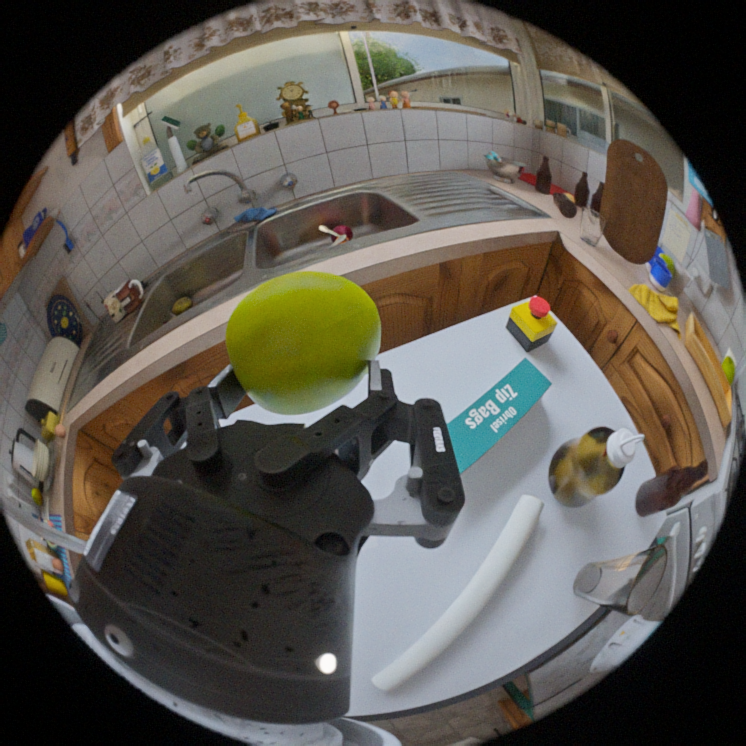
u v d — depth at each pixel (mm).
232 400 139
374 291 517
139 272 705
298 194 775
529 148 730
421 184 714
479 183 708
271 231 745
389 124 619
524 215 519
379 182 768
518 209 562
